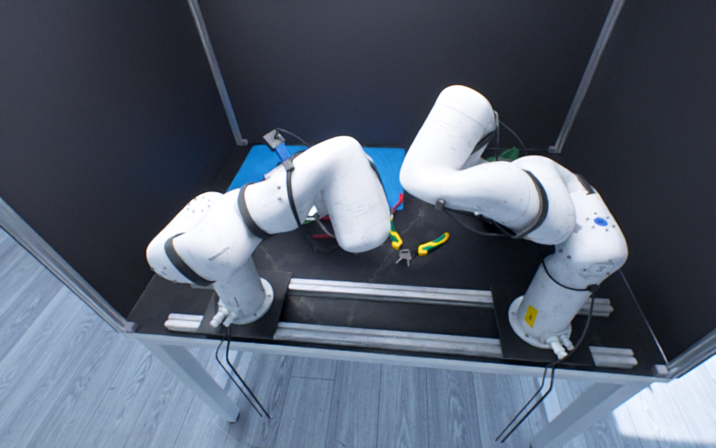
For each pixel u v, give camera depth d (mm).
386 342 761
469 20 1021
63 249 690
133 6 839
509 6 986
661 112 784
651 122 814
